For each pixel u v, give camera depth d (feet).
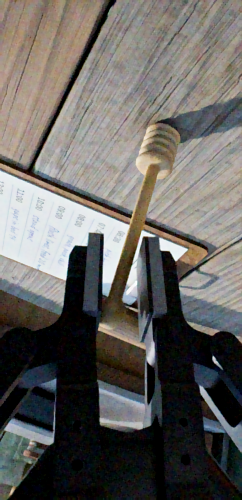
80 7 0.609
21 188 0.977
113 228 1.015
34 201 1.006
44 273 1.328
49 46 0.673
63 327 0.416
